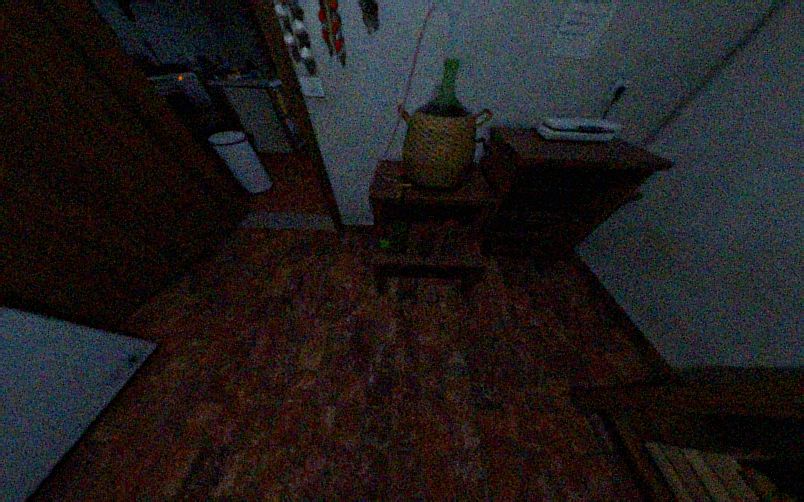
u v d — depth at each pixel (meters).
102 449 0.802
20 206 0.812
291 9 0.777
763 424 0.744
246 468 0.777
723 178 0.858
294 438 0.841
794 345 0.691
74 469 0.762
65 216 0.917
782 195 0.723
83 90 0.909
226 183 1.678
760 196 0.767
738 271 0.811
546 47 0.844
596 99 0.984
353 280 1.413
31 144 0.814
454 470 0.792
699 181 0.928
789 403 0.430
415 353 1.089
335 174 1.343
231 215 1.728
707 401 0.544
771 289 0.738
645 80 0.923
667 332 1.021
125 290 1.145
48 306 0.912
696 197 0.936
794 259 0.696
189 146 1.383
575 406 0.946
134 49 2.881
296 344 1.102
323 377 0.997
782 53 0.732
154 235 1.228
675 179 1.011
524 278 1.473
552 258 1.393
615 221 1.291
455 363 1.062
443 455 0.819
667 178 1.042
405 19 0.791
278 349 1.081
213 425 0.862
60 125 0.868
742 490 0.519
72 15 0.887
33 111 0.807
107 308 1.089
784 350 0.708
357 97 0.999
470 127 0.796
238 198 1.804
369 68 0.910
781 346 0.714
